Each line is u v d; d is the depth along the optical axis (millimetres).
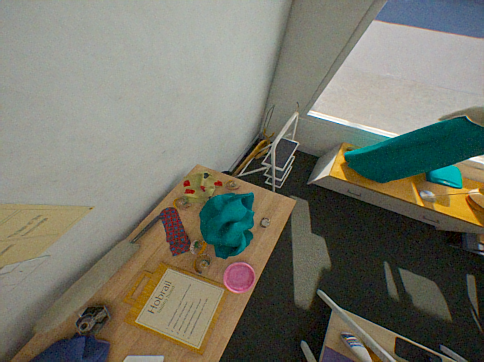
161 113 408
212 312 446
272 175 1050
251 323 1072
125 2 230
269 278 1203
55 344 390
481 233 1162
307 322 1084
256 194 633
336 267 1254
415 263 1286
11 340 407
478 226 1055
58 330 421
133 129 363
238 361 983
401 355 871
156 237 542
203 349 409
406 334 1070
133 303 450
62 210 324
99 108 279
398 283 1214
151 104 366
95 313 434
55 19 186
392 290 1191
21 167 235
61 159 273
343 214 1471
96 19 215
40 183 267
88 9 204
